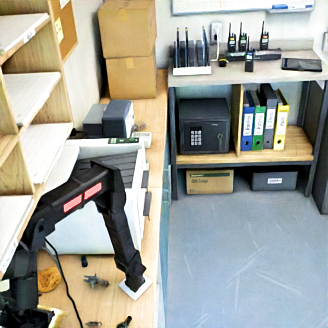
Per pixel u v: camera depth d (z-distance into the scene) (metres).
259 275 2.177
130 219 1.191
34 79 0.756
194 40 2.604
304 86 2.690
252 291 2.092
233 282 2.149
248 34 2.566
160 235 1.629
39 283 1.186
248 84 2.751
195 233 2.486
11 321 0.723
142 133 1.871
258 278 2.161
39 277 1.206
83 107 1.958
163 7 2.501
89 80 2.095
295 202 2.671
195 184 2.773
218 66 2.442
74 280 1.207
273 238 2.404
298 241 2.370
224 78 2.272
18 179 0.633
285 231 2.447
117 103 1.815
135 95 2.286
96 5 2.306
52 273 1.211
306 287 2.090
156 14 2.526
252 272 2.198
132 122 1.852
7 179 0.634
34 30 0.663
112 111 1.748
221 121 2.494
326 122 2.407
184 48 2.386
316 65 2.305
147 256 1.269
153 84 2.248
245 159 2.565
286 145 2.660
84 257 1.239
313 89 2.636
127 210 1.172
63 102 0.841
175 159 2.591
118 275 1.212
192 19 2.532
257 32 2.556
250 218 2.568
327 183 2.417
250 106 2.583
